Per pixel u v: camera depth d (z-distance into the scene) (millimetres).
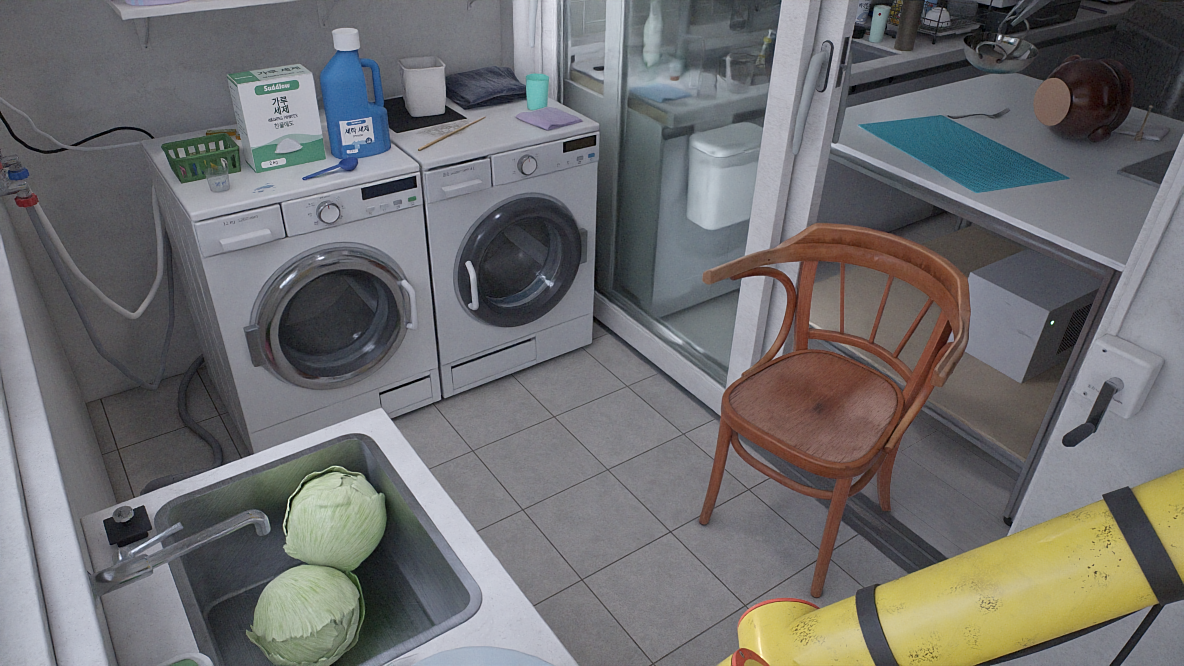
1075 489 1656
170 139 2386
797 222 2273
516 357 2869
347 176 2203
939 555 2279
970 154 2415
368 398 2583
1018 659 1905
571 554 2251
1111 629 1686
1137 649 1652
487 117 2604
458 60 2914
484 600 1090
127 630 1039
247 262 2145
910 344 2716
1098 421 1490
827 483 2501
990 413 2429
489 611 1076
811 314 2853
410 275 2454
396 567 1407
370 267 2308
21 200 1703
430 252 2460
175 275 2699
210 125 2543
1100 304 1973
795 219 2276
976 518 2400
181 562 1128
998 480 2533
